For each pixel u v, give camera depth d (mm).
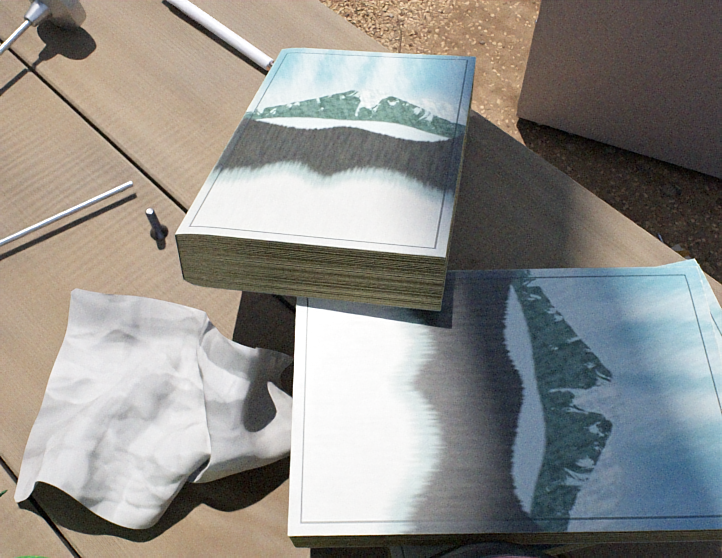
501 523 357
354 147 452
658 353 395
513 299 411
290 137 460
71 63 593
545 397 385
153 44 601
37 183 539
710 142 1417
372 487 365
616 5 1257
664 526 356
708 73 1296
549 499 362
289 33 605
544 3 1309
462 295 413
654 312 406
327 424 380
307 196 415
